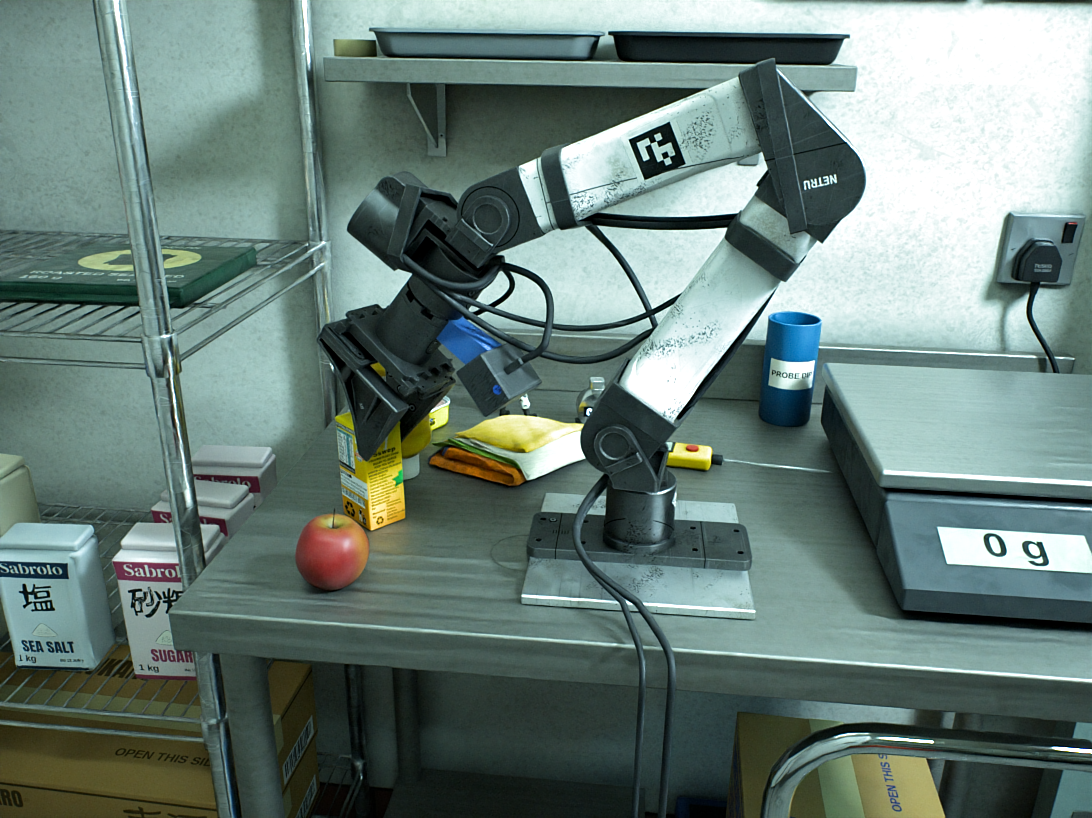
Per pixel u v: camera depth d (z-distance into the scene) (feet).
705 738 4.824
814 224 2.195
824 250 3.848
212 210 4.062
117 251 3.408
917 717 4.639
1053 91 3.540
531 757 4.991
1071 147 3.605
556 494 3.085
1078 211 3.688
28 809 3.777
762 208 2.248
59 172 4.072
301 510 3.019
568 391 4.096
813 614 2.507
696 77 3.136
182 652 3.306
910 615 2.510
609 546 2.704
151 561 3.173
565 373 4.062
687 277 3.950
